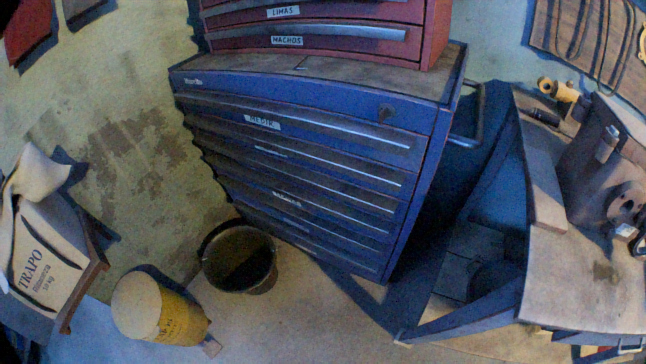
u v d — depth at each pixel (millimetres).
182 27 552
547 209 228
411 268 1046
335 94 345
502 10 411
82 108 369
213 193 1001
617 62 251
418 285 984
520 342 551
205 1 416
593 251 186
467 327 323
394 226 527
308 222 663
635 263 141
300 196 582
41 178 185
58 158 333
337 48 404
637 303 94
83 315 697
